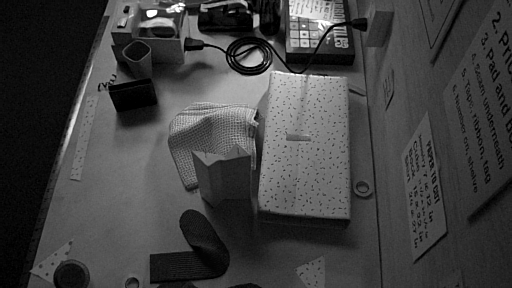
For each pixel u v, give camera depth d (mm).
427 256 684
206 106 1133
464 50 589
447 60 648
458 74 592
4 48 2508
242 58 1239
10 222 1955
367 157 1076
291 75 1134
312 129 1047
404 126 846
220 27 1275
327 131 1044
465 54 571
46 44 2516
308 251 958
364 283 920
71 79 2377
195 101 1164
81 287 870
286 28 1236
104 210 1009
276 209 950
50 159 2123
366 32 1025
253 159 1011
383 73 1020
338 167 993
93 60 1240
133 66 1131
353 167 1062
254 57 1240
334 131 1043
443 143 651
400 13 900
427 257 684
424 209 706
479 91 528
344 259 948
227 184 956
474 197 527
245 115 1044
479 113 525
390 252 884
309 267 939
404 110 851
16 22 2619
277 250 960
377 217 1004
